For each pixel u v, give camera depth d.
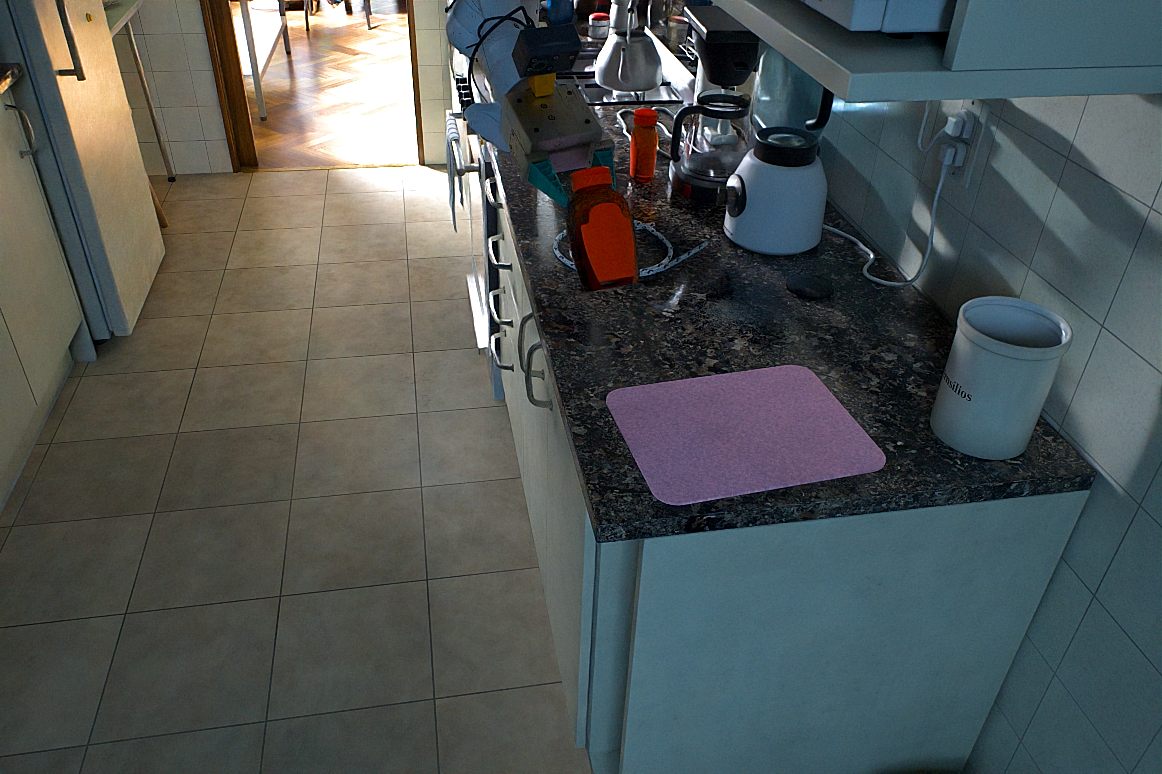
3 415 2.187
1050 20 0.759
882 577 1.135
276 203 3.843
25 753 1.736
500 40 1.104
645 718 1.214
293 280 3.295
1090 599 1.140
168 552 2.176
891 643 1.218
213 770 1.718
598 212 0.992
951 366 1.098
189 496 2.339
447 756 1.755
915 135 1.448
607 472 1.070
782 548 1.071
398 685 1.885
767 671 1.203
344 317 3.092
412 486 2.394
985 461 1.106
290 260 3.422
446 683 1.892
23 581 2.089
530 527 2.280
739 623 1.136
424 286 3.285
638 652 1.133
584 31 2.763
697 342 1.313
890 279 1.489
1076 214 1.110
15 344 2.282
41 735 1.769
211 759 1.737
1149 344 1.015
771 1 0.970
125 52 3.754
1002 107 1.232
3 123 2.315
